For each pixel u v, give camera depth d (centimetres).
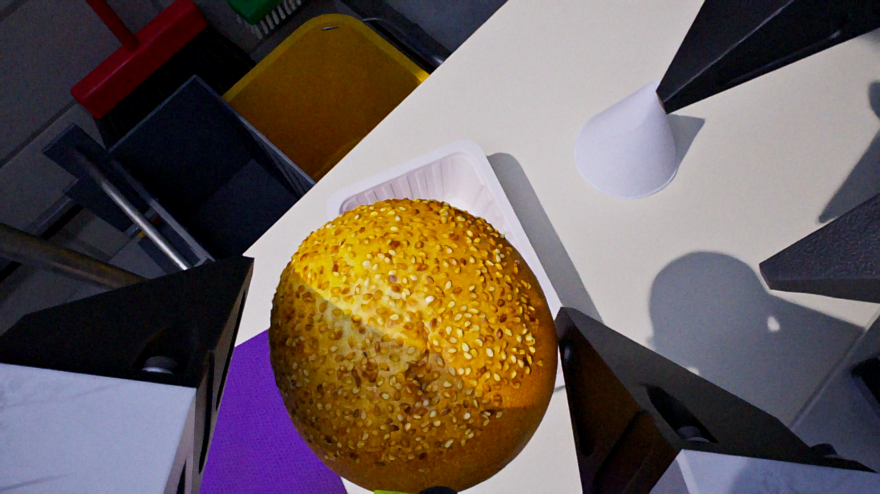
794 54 15.0
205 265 14.8
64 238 129.7
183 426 9.2
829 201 45.6
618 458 13.2
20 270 126.2
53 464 8.3
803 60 49.2
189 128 93.6
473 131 49.2
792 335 42.9
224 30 125.4
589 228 46.2
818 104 48.0
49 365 9.7
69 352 10.2
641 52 50.4
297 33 109.3
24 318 10.9
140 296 12.6
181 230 81.4
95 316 11.5
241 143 105.2
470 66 51.0
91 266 52.7
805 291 12.7
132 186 83.9
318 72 118.0
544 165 48.0
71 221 128.2
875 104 47.7
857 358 41.0
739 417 13.0
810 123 47.5
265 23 123.0
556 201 47.0
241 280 14.4
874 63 48.7
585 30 51.3
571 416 15.5
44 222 114.5
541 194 47.3
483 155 43.9
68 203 115.7
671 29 50.8
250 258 15.9
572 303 44.6
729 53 14.4
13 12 92.5
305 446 42.8
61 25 99.3
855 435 39.6
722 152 47.3
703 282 44.4
